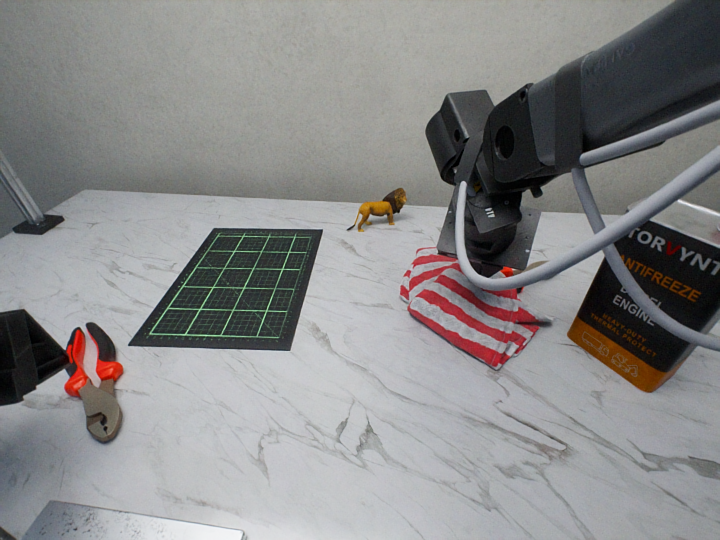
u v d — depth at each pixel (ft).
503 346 1.484
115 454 1.235
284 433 1.278
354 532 1.043
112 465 1.206
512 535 1.031
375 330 1.651
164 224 2.443
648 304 0.679
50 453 1.243
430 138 1.230
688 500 1.093
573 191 2.601
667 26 0.492
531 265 1.924
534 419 1.300
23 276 2.023
